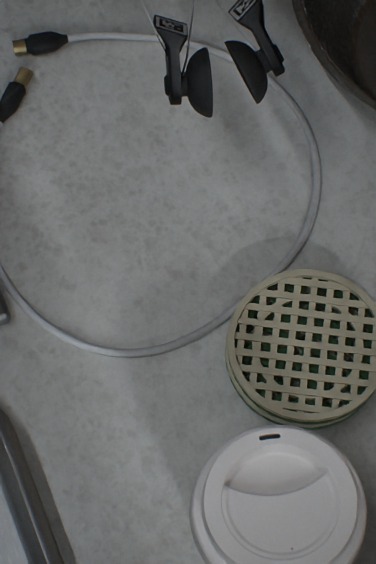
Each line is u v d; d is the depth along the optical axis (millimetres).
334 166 1009
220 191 1001
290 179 1005
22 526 912
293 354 936
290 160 1010
